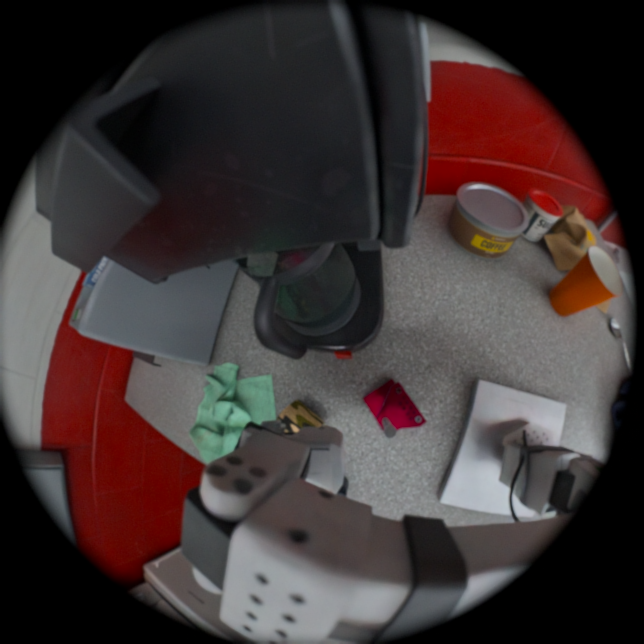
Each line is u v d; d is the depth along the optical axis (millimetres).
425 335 234
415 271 271
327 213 53
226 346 343
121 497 323
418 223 300
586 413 92
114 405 401
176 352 263
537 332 170
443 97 135
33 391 164
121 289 177
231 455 55
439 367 213
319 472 90
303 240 66
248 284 383
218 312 354
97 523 195
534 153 132
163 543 381
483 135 162
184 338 279
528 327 178
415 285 263
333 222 56
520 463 79
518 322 187
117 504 297
